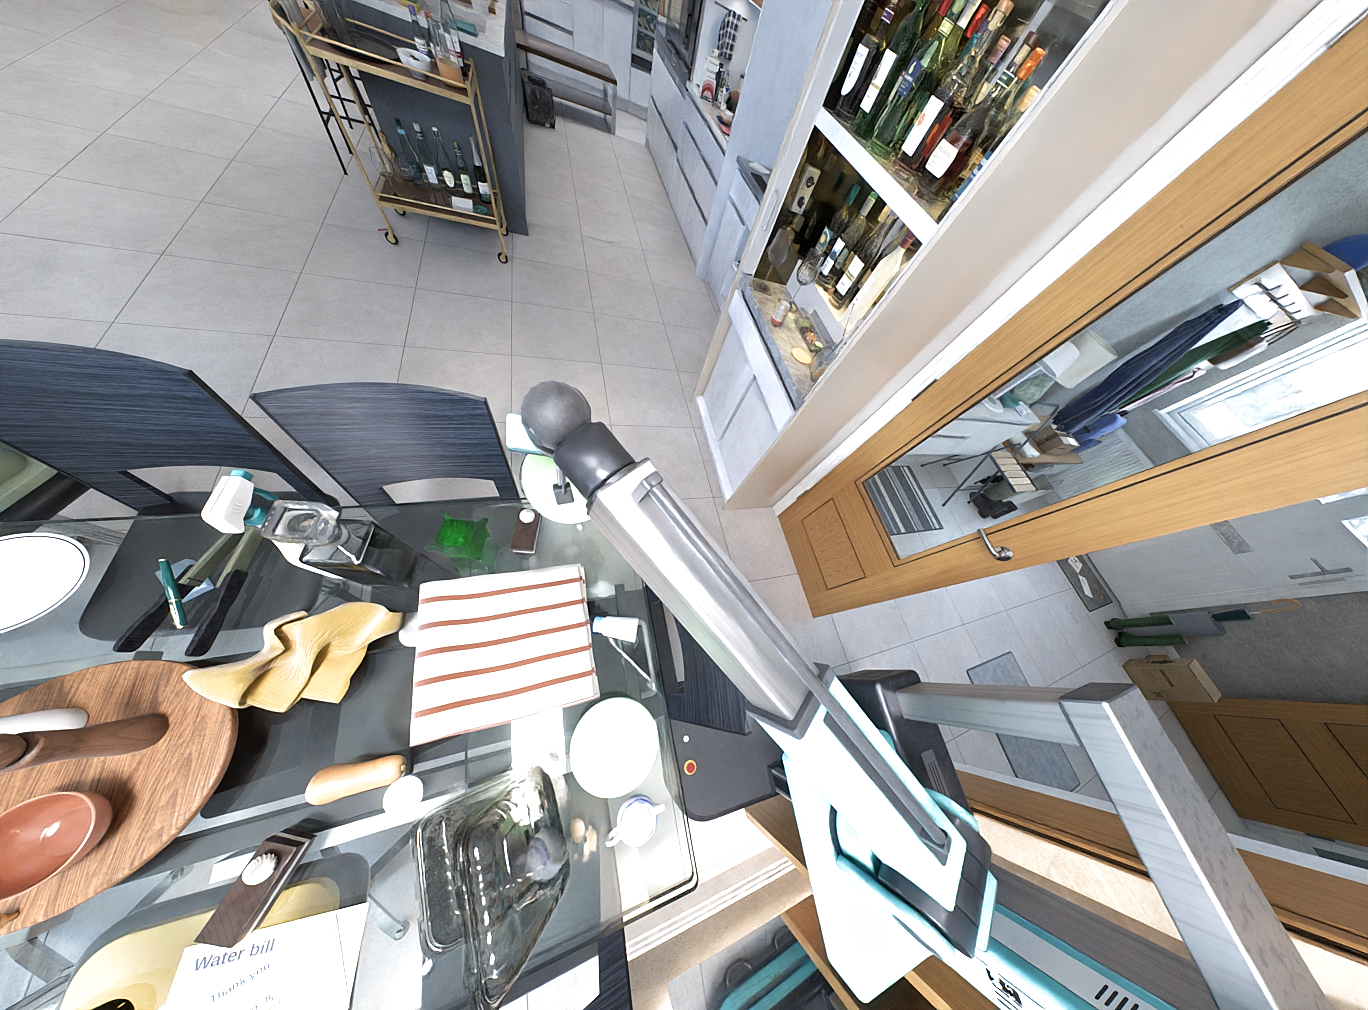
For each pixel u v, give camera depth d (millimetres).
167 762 455
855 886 499
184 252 1593
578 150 3440
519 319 2096
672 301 2712
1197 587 2489
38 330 1259
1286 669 2166
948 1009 529
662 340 2445
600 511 310
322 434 718
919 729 639
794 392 1215
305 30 1417
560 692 672
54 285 1346
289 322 1608
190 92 2085
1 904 369
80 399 608
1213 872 314
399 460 855
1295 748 2001
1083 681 2297
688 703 867
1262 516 2201
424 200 1974
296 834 481
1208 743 2317
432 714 579
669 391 2229
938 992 549
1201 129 553
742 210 2289
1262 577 2223
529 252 2425
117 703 462
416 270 2011
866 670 812
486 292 2111
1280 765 2052
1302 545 2075
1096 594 2836
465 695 620
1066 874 850
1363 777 1807
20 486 729
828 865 505
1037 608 2485
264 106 2245
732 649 315
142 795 435
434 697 590
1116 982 350
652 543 300
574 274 2472
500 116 1917
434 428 812
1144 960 376
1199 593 2482
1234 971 293
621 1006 582
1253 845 630
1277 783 2064
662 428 2065
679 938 984
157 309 1437
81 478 701
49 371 563
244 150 2008
